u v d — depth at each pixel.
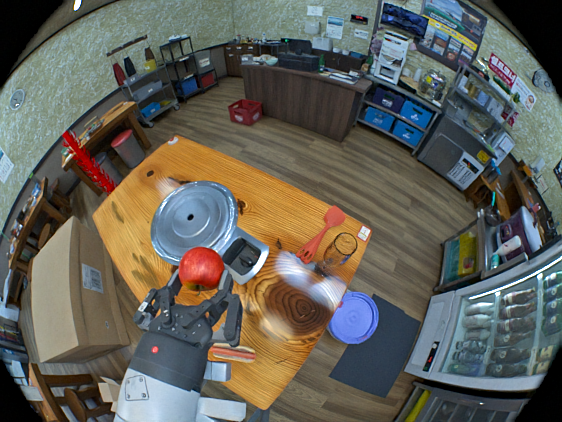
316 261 0.558
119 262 0.538
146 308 0.172
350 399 0.779
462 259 0.953
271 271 0.544
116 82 1.548
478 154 1.161
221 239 0.590
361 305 0.908
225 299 0.198
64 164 0.988
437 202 1.572
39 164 0.945
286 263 0.556
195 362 0.121
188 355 0.120
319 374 0.897
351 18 1.505
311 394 0.824
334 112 1.690
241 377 0.385
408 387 0.750
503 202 1.112
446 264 1.110
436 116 1.321
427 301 1.082
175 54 2.072
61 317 0.487
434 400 0.437
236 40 2.616
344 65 2.150
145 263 0.544
